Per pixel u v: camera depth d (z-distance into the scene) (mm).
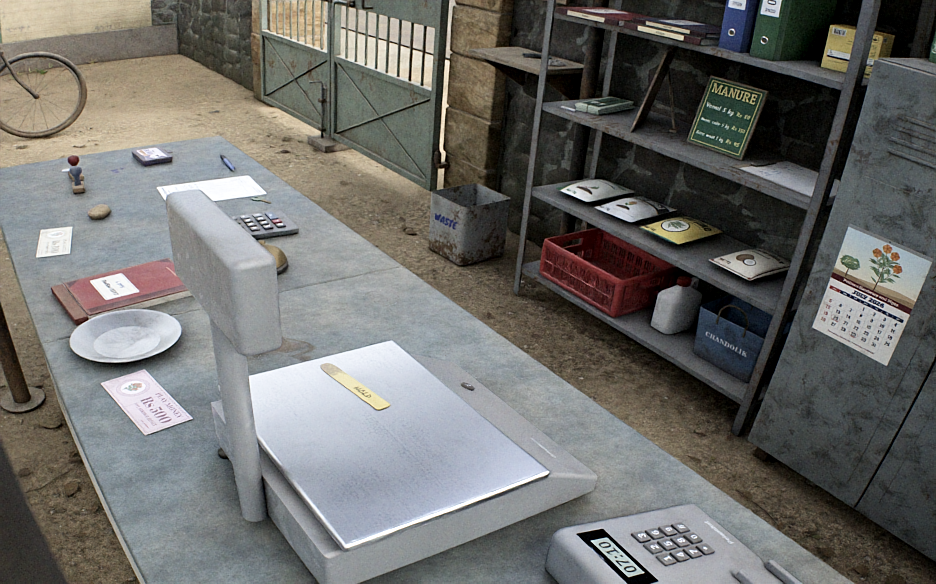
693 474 968
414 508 758
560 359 2683
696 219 2583
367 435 857
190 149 2022
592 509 904
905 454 1768
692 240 2437
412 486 787
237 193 1742
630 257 3020
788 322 2354
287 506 773
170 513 852
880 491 1851
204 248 622
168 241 1501
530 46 3161
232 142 4669
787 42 1901
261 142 4688
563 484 868
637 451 1007
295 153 4520
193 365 1125
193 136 4752
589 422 1059
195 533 827
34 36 6317
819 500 2070
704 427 2364
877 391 1798
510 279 3209
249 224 1546
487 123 3419
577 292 2794
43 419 2198
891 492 1822
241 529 840
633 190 2907
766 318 2416
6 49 6222
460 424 885
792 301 2058
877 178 1656
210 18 6219
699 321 2429
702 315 2408
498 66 3105
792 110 2268
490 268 3286
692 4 2432
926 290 1627
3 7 6016
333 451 828
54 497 1906
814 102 2198
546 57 2545
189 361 1134
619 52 2754
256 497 818
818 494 2093
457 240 3229
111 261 1411
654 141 2315
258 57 5354
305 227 1594
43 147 4491
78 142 4591
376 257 1485
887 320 1729
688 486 947
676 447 2272
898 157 1597
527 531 867
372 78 4035
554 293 3113
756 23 1901
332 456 821
